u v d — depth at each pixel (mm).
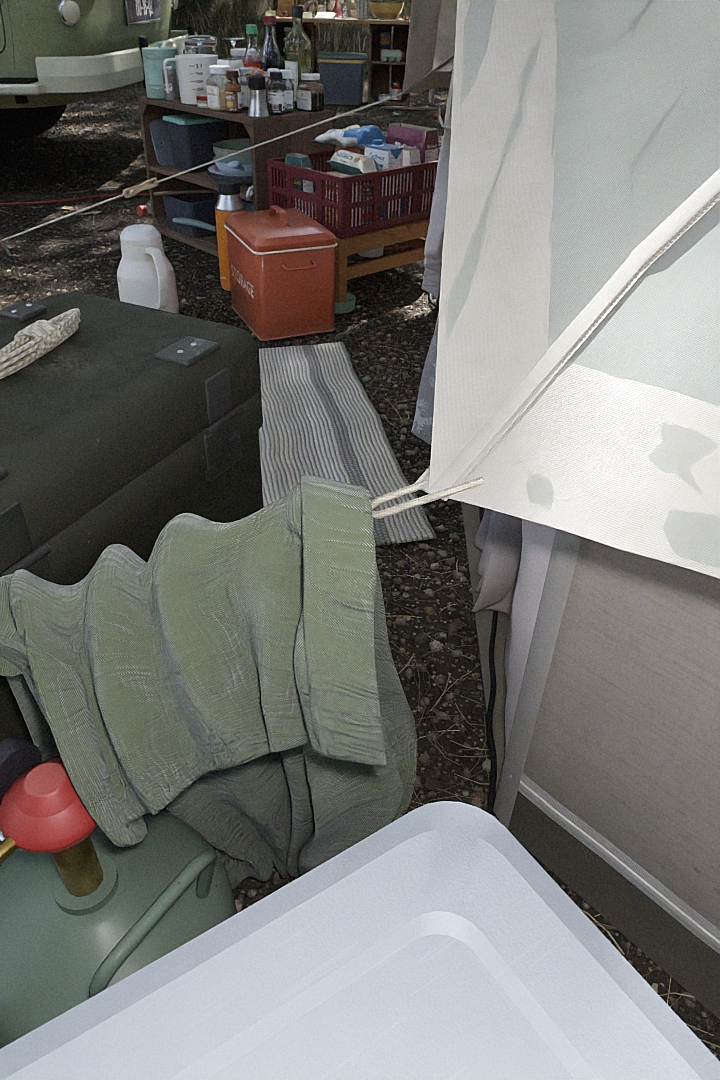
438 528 1259
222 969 287
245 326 1946
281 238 1739
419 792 856
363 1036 273
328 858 654
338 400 1602
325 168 2169
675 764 597
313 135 2169
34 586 449
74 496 637
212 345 774
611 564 563
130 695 451
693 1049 270
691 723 569
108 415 665
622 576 559
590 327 443
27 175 3353
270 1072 263
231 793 640
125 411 676
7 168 3475
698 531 355
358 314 2037
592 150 450
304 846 693
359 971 291
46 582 462
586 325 440
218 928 306
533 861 333
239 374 806
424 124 4713
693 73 450
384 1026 276
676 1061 264
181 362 744
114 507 688
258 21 6103
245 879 774
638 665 584
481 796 850
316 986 284
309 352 1795
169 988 281
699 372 399
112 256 2405
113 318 853
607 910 730
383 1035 274
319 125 2166
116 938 503
